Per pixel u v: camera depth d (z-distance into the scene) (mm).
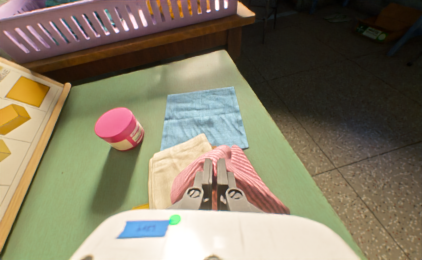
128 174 255
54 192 250
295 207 203
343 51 1610
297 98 1301
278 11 2358
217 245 51
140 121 321
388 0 1829
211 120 301
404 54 1483
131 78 415
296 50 1709
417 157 929
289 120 1180
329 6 2273
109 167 266
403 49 1527
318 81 1392
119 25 432
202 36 528
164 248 51
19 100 306
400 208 794
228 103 323
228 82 363
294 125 1150
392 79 1313
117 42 463
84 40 438
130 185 244
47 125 310
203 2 441
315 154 1005
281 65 1582
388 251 707
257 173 234
